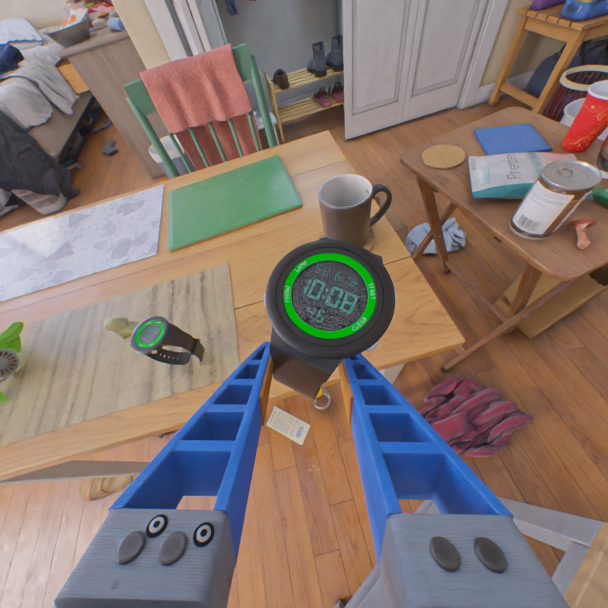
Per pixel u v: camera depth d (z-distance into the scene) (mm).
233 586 792
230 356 380
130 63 1615
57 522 966
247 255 485
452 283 1200
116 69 1622
